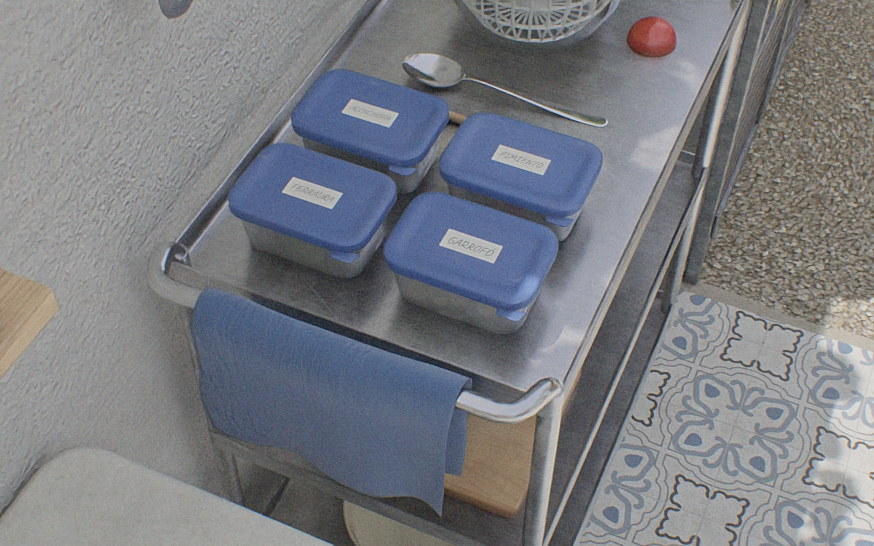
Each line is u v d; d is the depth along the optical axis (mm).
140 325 1386
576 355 1243
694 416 2172
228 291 1288
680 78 1532
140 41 1199
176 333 1477
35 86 1068
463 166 1324
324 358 1174
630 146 1449
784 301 2354
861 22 2930
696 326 2308
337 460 1282
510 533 1483
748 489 2073
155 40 1224
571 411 1601
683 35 1589
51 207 1149
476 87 1521
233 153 1465
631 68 1545
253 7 1394
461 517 1498
